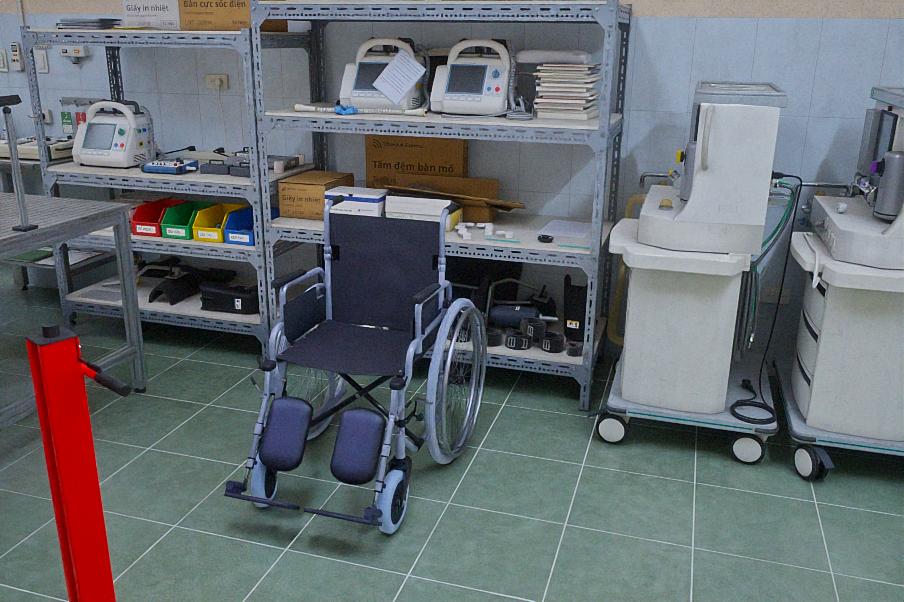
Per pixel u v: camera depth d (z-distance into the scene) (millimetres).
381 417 2494
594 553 2457
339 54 3936
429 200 3452
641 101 3583
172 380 3641
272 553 2439
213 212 3885
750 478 2887
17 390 3521
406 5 3110
